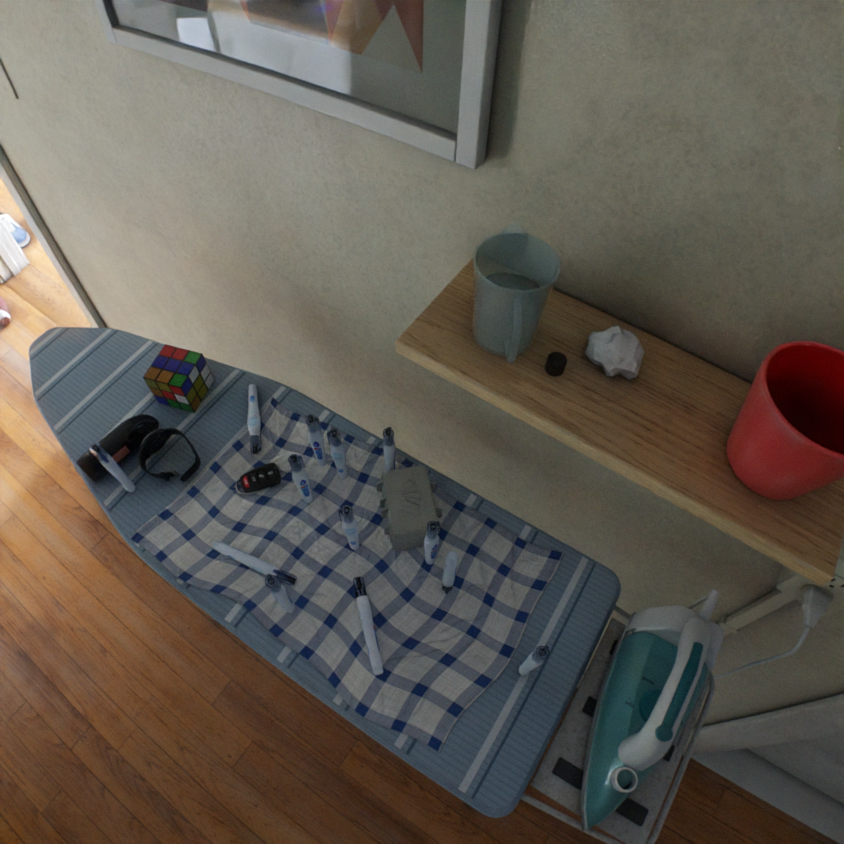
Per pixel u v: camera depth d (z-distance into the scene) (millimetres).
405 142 534
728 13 328
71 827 1265
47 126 1016
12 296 2310
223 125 709
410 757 655
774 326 464
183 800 1320
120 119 844
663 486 456
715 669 975
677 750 670
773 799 1311
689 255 468
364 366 943
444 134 507
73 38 760
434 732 669
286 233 801
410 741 664
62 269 1549
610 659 728
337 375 1027
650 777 653
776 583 651
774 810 1298
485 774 644
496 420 825
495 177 530
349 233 718
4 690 1445
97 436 902
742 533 436
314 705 1463
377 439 905
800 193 379
